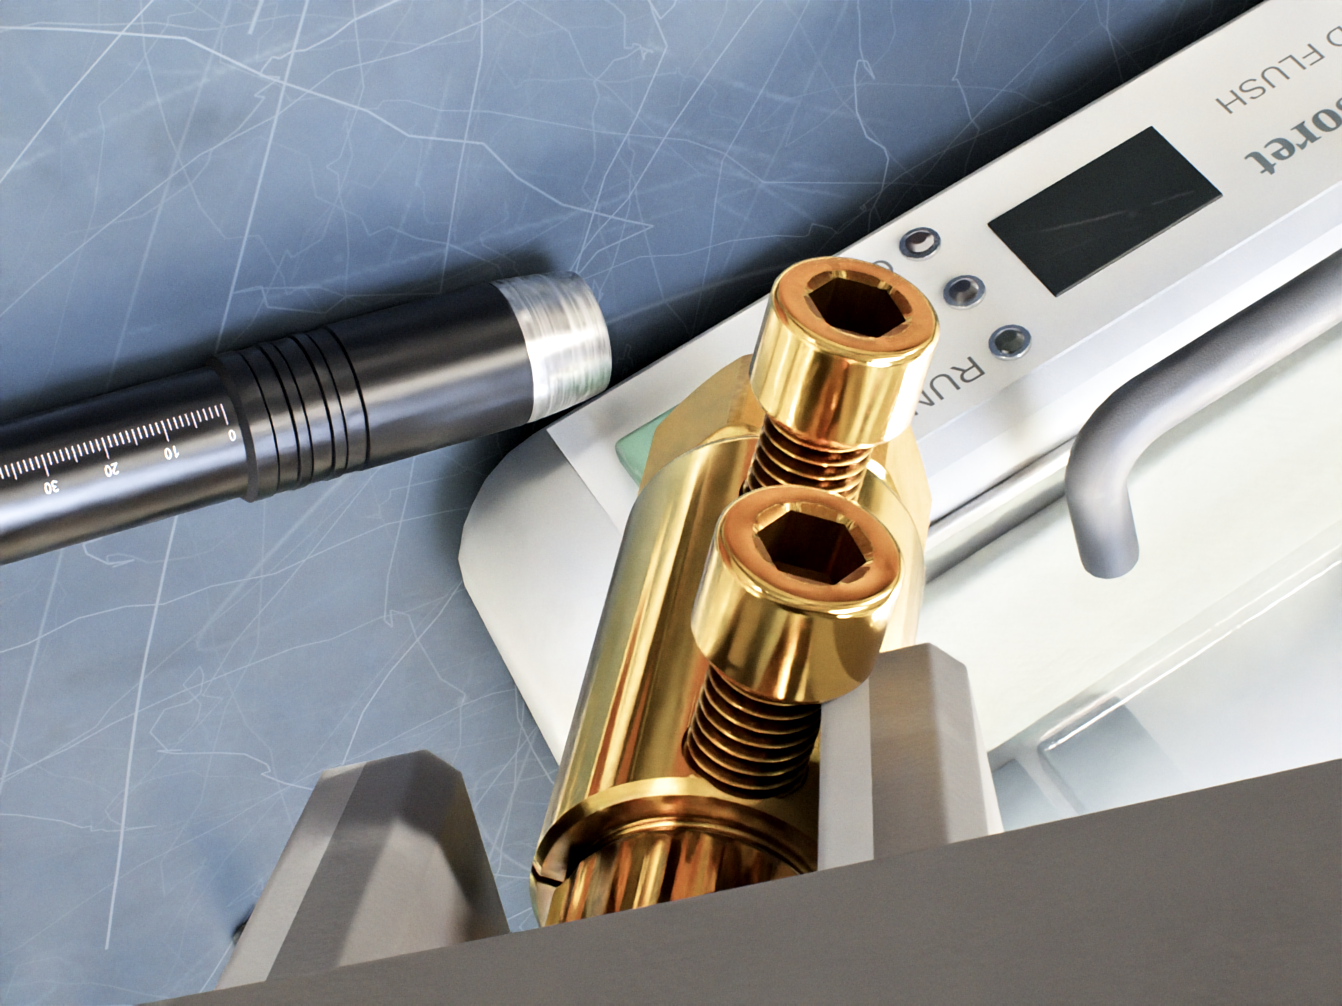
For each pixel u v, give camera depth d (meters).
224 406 0.462
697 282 0.522
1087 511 0.462
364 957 0.159
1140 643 0.534
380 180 0.471
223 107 0.446
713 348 0.509
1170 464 0.502
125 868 0.549
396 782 0.185
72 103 0.431
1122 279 0.496
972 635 0.506
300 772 0.556
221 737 0.539
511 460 0.508
